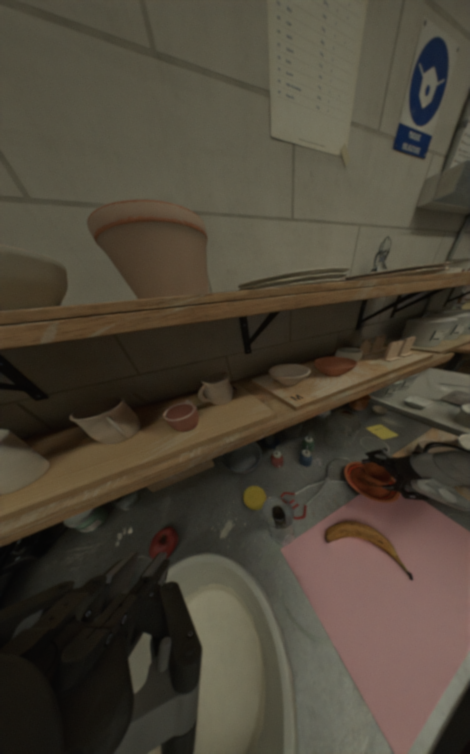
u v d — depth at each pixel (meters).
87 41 0.214
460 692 0.243
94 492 0.241
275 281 0.256
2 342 0.127
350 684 0.256
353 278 0.360
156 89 0.250
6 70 0.203
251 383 0.541
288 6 0.261
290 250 0.444
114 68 0.229
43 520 0.221
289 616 0.317
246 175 0.337
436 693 0.243
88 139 0.247
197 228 0.202
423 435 0.648
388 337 0.854
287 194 0.381
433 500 0.462
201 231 0.209
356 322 0.696
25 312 0.124
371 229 0.512
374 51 0.325
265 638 0.268
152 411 0.420
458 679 0.251
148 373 0.451
